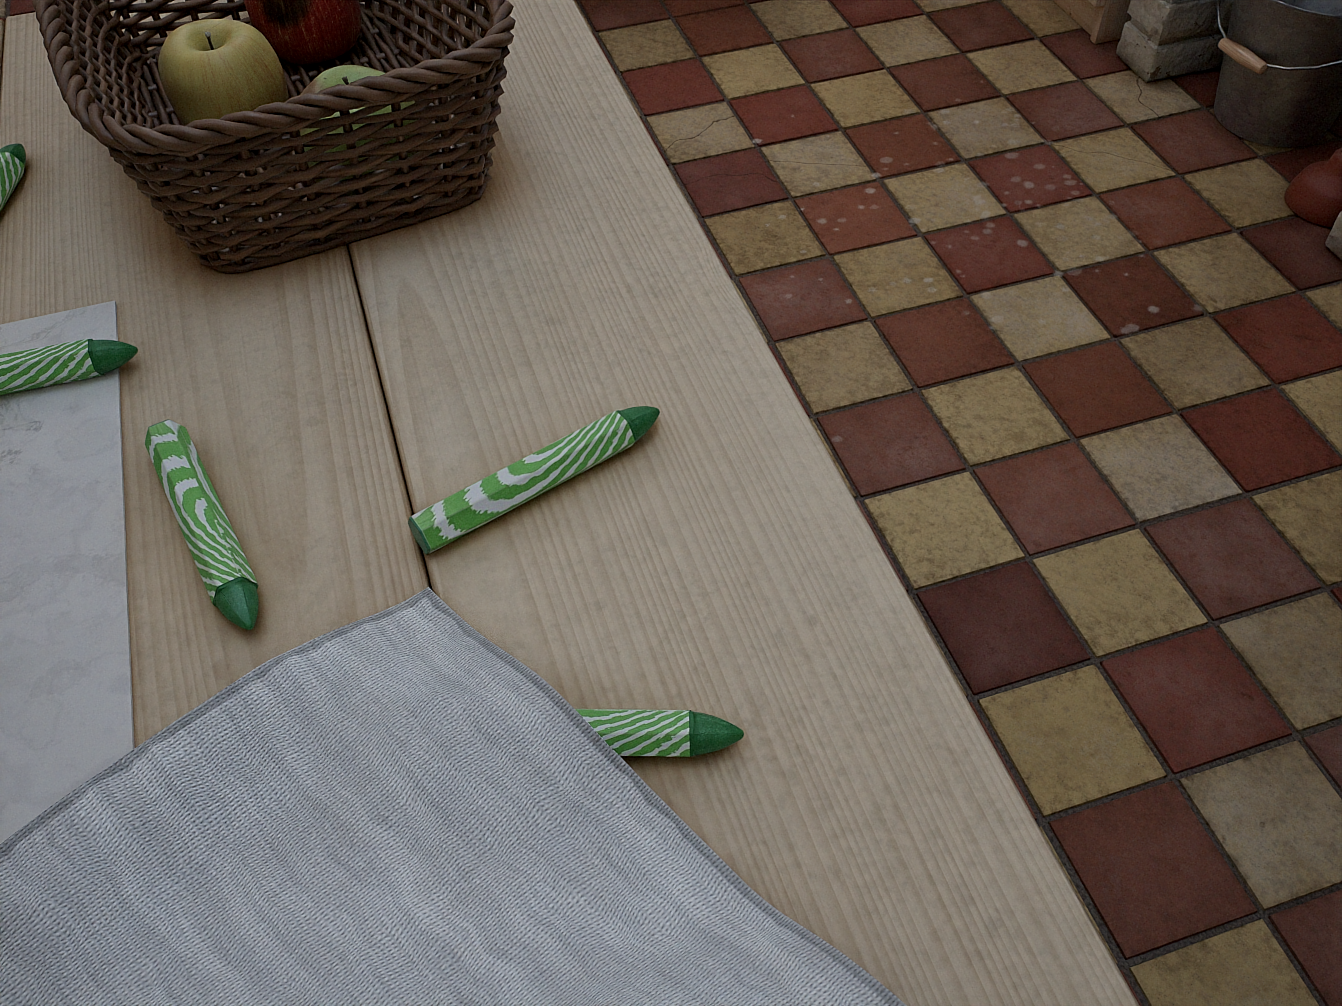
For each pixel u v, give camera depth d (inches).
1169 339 67.04
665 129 81.45
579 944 15.01
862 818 16.19
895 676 17.62
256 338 22.68
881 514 59.29
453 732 16.31
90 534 19.55
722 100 83.80
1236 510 59.00
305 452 20.76
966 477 60.76
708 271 23.69
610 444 20.11
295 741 16.63
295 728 16.70
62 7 24.36
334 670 17.22
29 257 24.41
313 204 22.97
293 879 15.64
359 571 19.06
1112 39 87.56
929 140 79.99
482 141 24.14
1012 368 65.80
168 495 19.65
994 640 54.41
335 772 16.41
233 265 23.72
